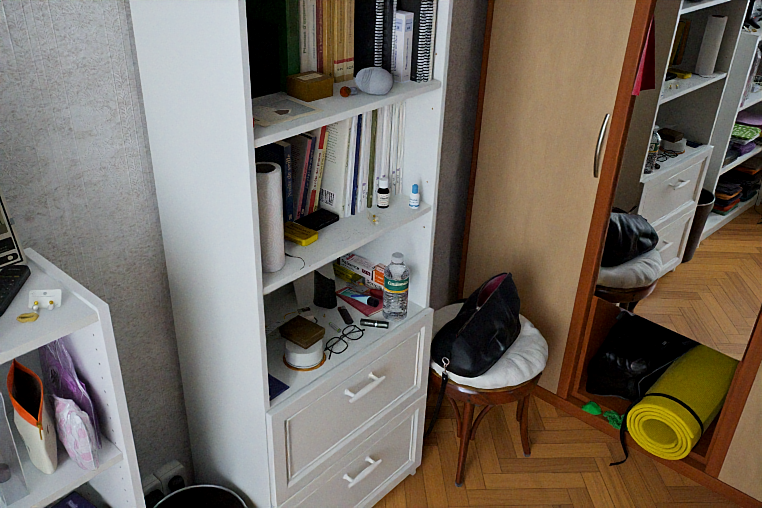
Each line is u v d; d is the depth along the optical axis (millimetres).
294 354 1681
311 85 1459
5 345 1108
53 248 1440
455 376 2043
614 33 1947
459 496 2204
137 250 1594
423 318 1923
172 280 1650
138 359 1708
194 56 1277
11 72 1261
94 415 1362
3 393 1422
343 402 1785
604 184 2124
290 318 1857
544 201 2290
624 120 2013
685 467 2291
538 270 2404
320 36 1529
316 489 1832
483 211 2473
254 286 1418
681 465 2299
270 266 1480
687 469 2289
